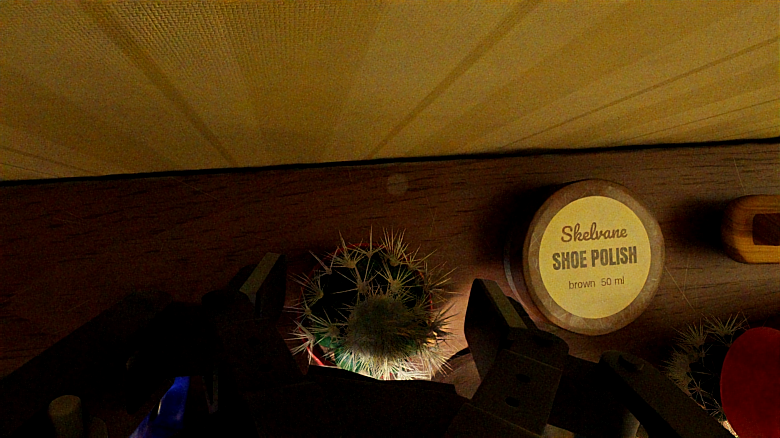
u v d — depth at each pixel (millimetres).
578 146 229
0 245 203
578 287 207
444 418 78
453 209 225
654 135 210
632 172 236
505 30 78
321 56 84
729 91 134
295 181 216
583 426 103
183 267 212
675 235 239
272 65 87
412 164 223
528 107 137
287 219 217
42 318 206
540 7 70
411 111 132
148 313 101
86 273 207
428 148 202
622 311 210
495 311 124
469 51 87
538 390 79
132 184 208
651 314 239
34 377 76
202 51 78
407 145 190
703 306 242
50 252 205
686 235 240
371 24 72
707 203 241
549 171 230
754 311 246
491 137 185
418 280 169
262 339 86
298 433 60
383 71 95
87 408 80
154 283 211
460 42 82
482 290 139
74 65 80
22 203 203
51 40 70
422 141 183
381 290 142
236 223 214
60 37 69
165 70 86
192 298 213
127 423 95
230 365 77
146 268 210
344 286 153
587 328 209
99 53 76
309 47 80
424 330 150
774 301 247
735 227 218
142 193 209
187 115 118
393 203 222
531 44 86
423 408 80
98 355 84
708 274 242
